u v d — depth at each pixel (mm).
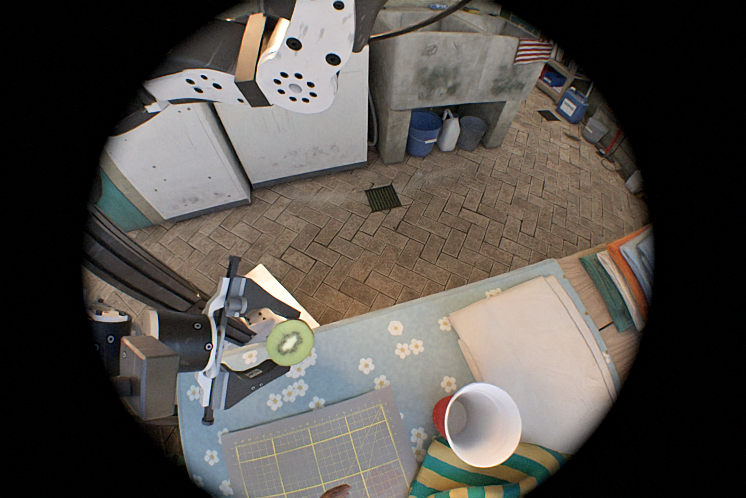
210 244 1462
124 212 1361
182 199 1380
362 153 1653
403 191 1694
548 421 289
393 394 331
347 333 371
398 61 1157
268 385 333
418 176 1766
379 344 364
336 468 283
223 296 239
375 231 1529
